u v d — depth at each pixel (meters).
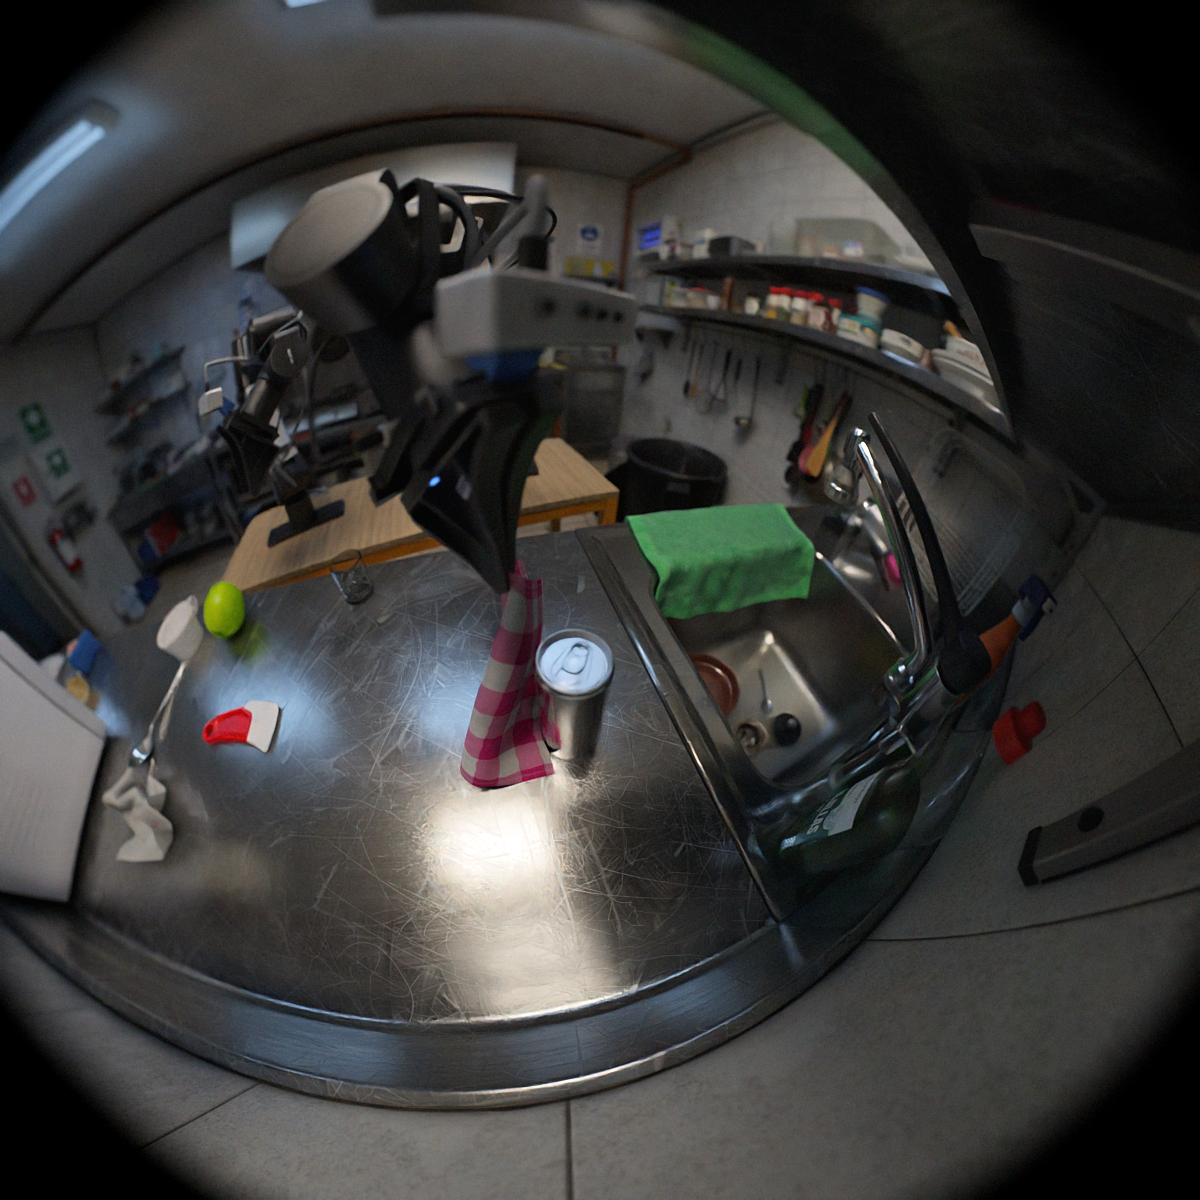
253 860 0.124
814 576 0.609
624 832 0.240
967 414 0.450
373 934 0.126
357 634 0.360
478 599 0.426
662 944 0.159
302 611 0.370
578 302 0.090
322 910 0.123
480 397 0.111
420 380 0.124
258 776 0.194
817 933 0.110
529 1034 0.076
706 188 0.866
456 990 0.106
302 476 0.456
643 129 0.614
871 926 0.086
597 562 0.498
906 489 0.230
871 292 0.446
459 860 0.204
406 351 0.118
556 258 1.725
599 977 0.135
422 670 0.340
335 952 0.096
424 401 0.106
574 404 2.302
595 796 0.265
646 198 1.284
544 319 0.082
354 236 0.050
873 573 0.566
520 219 0.097
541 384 0.136
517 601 0.209
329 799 0.210
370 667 0.330
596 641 0.233
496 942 0.152
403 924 0.144
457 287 0.064
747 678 0.663
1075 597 0.120
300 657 0.317
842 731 0.523
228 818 0.140
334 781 0.226
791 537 0.606
